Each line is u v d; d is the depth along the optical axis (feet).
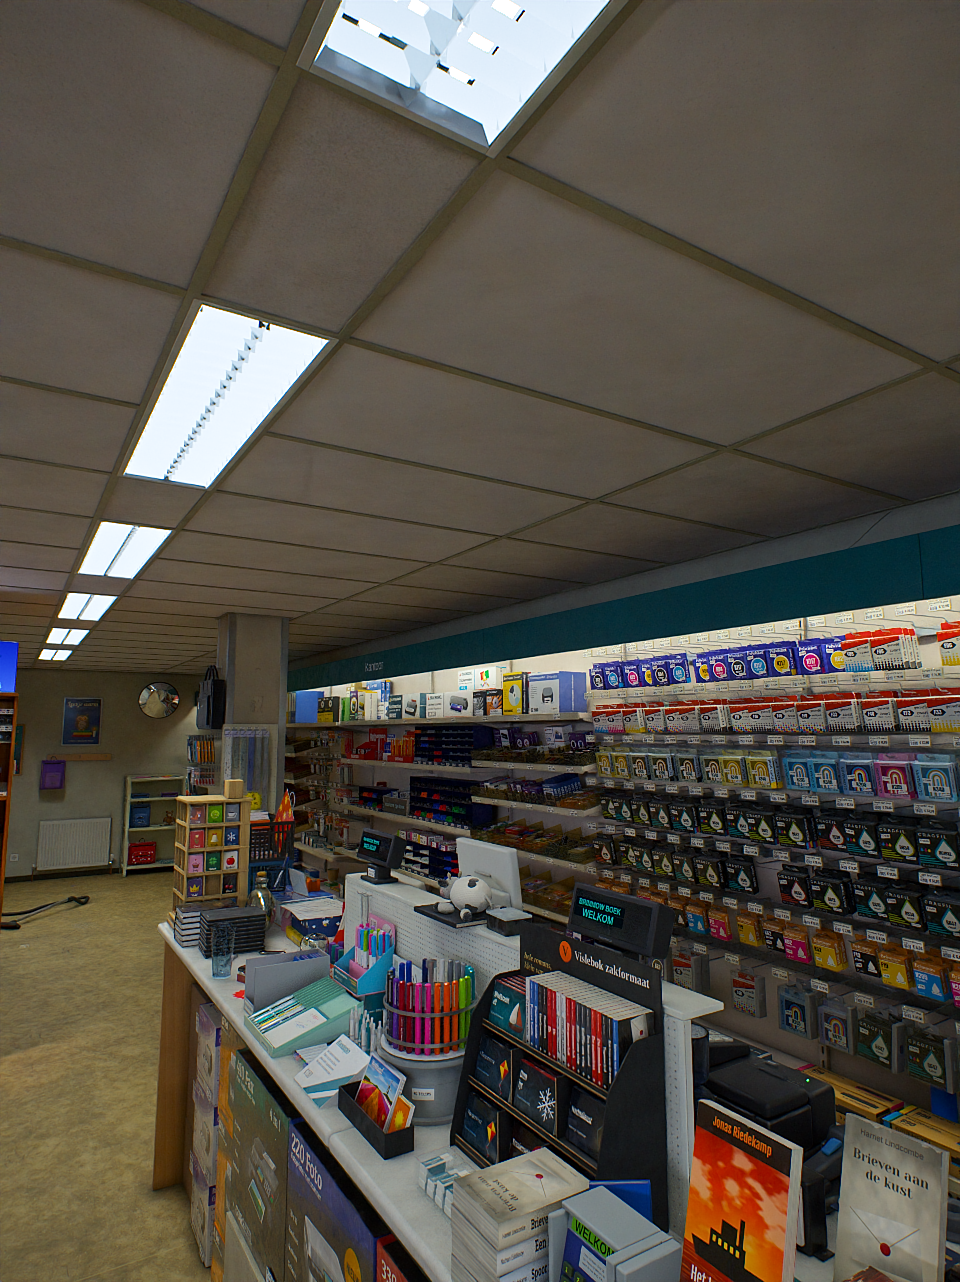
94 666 31.207
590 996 4.388
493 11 3.021
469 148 3.571
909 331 5.226
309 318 5.060
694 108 3.361
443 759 16.118
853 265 4.489
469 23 2.967
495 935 5.587
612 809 11.976
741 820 9.810
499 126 3.464
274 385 6.111
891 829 8.038
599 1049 4.118
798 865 9.812
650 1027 4.131
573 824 13.695
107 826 32.589
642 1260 3.082
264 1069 6.779
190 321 5.054
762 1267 2.717
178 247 4.321
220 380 6.060
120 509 9.367
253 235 4.217
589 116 3.405
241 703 17.263
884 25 2.968
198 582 13.888
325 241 4.269
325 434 7.022
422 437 7.093
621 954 4.567
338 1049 5.831
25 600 15.758
